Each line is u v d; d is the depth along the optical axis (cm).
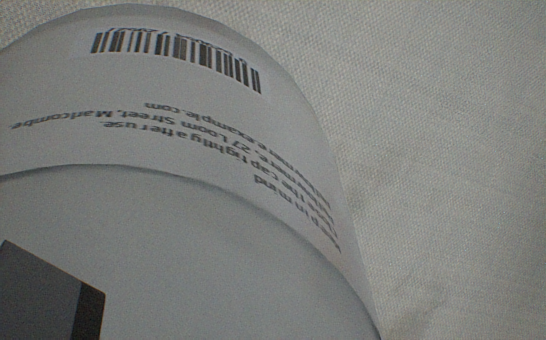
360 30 35.4
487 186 42.2
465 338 44.5
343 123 36.3
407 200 39.5
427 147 39.3
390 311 40.9
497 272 44.4
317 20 34.2
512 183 43.1
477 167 41.4
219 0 31.6
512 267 45.0
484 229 42.9
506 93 41.1
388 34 36.3
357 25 35.3
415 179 39.4
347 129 36.5
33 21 28.1
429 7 37.1
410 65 37.4
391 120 37.7
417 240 40.6
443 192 40.6
